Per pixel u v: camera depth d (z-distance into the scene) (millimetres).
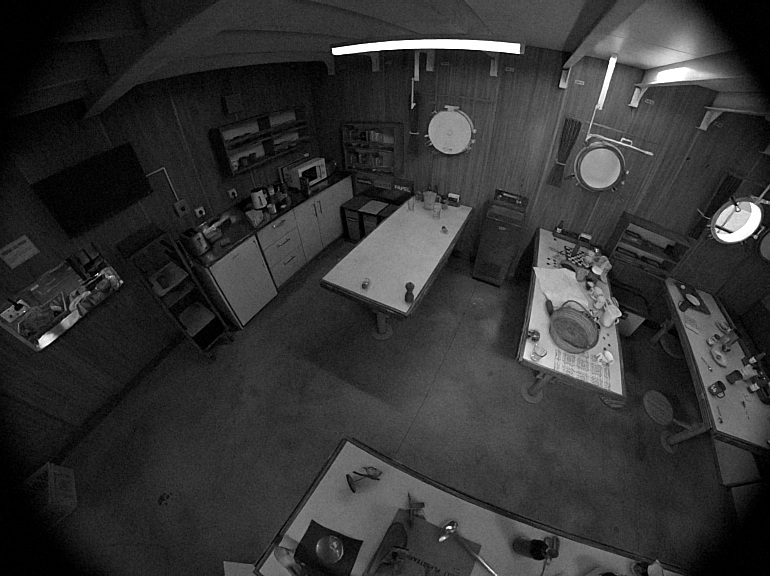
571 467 1491
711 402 1018
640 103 1340
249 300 2460
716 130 1105
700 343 1350
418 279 1920
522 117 1939
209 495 1365
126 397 1820
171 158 1697
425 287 1860
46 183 917
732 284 1568
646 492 1233
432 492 937
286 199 2671
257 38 1110
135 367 1896
